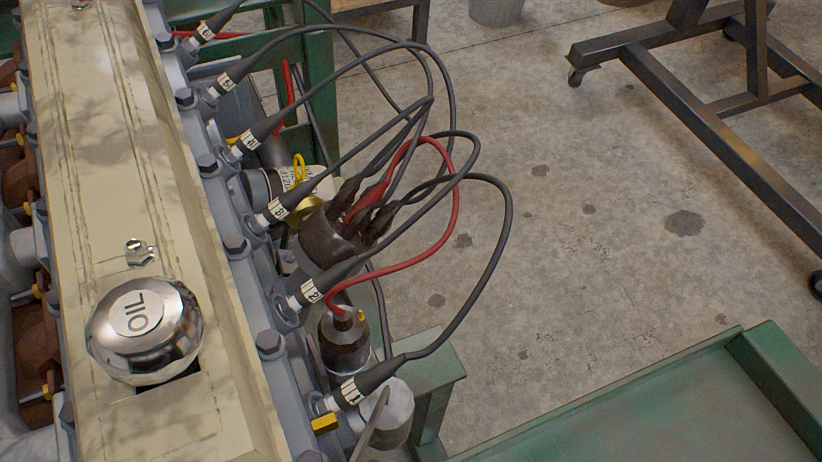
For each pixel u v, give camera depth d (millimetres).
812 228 1533
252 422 379
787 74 1954
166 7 988
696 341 1515
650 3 2418
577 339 1501
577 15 2342
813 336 1542
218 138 937
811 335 1543
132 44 583
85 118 511
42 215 569
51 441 474
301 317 771
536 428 274
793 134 1995
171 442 356
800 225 1561
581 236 1695
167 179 482
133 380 346
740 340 307
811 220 1541
